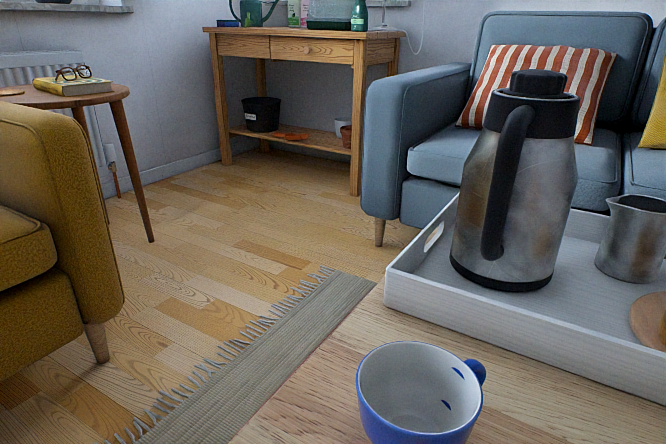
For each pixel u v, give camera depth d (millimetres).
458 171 1261
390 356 340
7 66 1471
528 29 1585
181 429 877
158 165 2197
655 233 495
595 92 1354
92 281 898
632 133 1529
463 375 320
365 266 1479
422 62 2109
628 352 363
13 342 807
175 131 2237
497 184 405
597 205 1105
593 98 1343
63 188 805
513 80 454
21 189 829
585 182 1100
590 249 601
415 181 1394
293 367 1038
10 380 993
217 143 2510
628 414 357
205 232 1690
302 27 2242
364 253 1561
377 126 1354
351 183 2041
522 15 1615
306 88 2507
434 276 531
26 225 780
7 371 810
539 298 492
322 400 364
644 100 1477
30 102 1156
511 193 410
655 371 357
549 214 458
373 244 1625
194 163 2382
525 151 441
